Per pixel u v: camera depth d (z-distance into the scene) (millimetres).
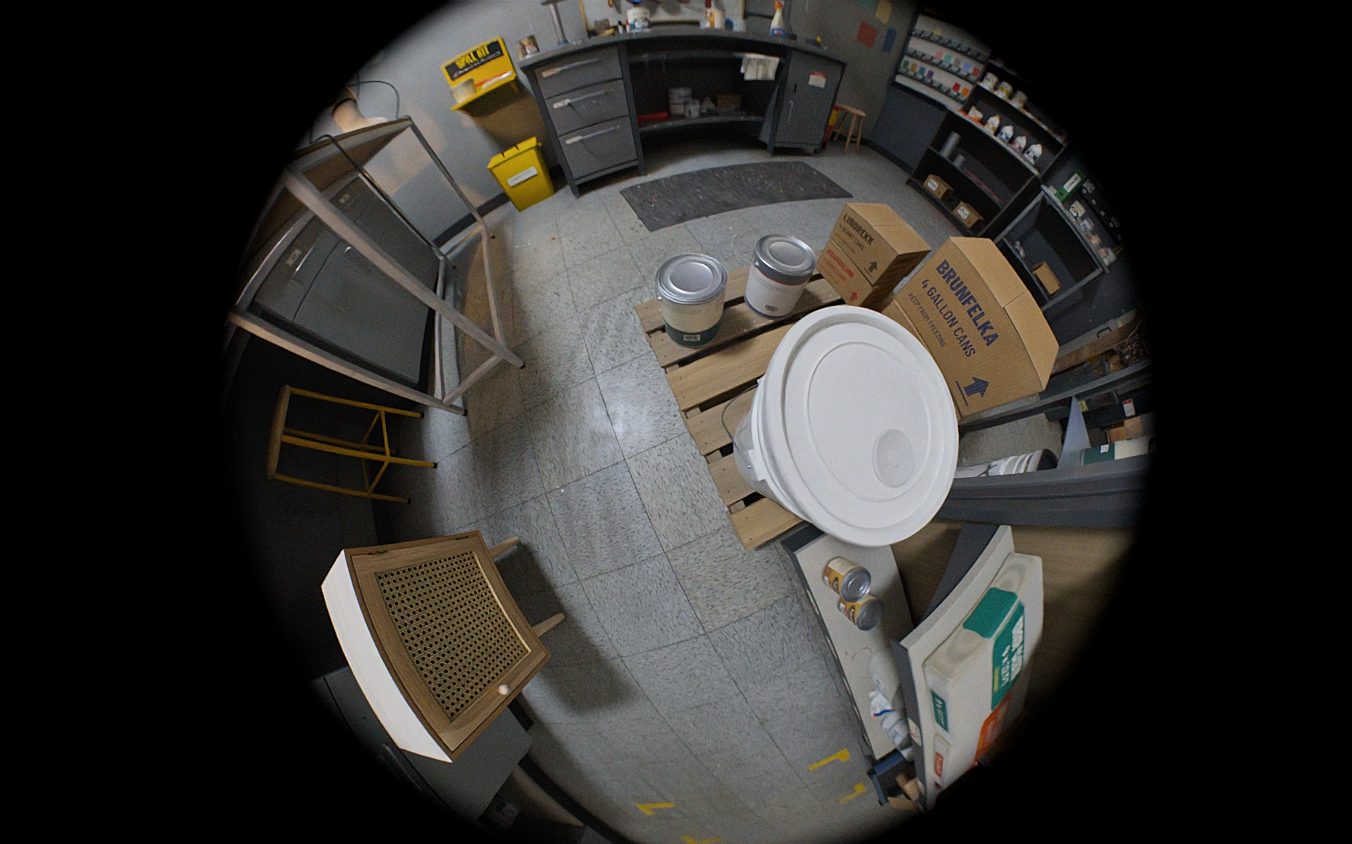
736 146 1326
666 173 1178
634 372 787
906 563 467
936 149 839
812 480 230
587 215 1070
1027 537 140
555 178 1292
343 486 446
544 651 387
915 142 1064
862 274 578
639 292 880
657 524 659
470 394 799
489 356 842
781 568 606
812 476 231
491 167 790
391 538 606
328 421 421
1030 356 182
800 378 260
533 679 488
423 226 968
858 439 238
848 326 278
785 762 335
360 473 560
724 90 994
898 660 153
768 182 1106
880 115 1136
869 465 230
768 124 1029
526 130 851
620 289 890
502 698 207
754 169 1164
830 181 1146
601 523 663
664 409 750
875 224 458
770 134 1082
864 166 1321
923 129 886
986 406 299
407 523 647
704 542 640
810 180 1133
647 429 735
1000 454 625
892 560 473
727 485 568
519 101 644
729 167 1169
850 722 377
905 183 1283
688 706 470
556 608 583
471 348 863
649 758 376
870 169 1309
